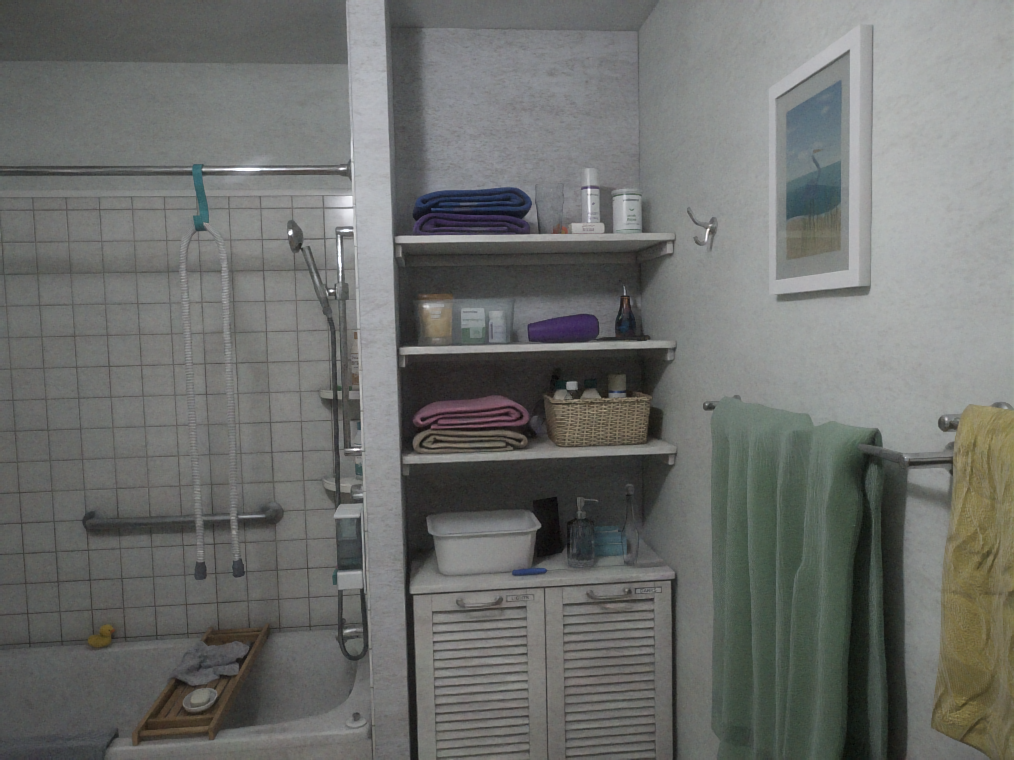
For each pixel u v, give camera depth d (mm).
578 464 2541
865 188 1205
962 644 897
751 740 1534
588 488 2550
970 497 880
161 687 2716
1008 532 808
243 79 2683
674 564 2261
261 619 2818
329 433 2797
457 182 2438
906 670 1156
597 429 2223
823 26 1337
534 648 2194
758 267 1628
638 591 2212
